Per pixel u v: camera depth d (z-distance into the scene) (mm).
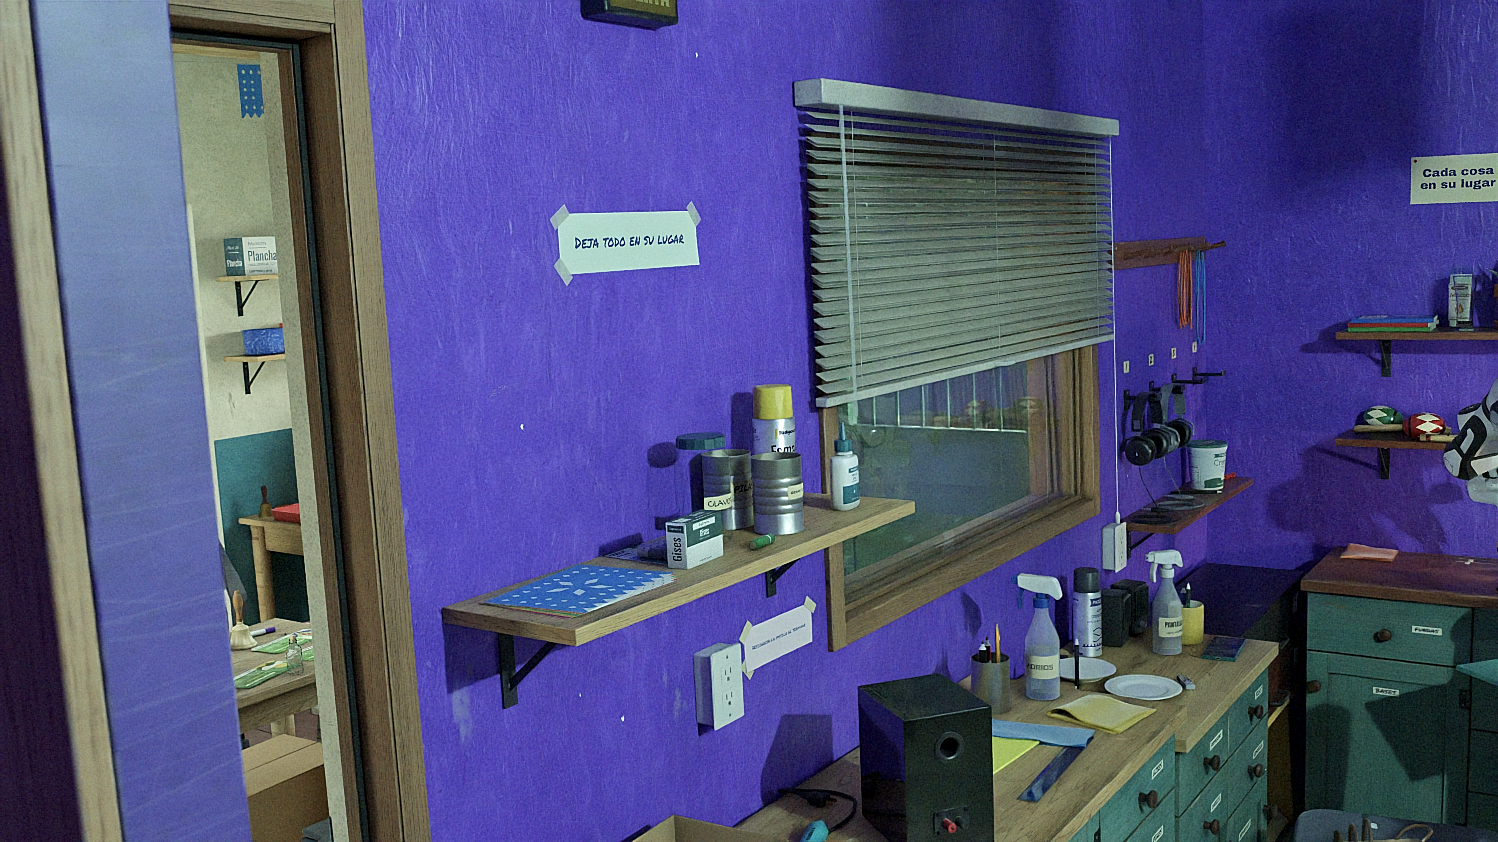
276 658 3601
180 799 392
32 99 348
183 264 389
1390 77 3736
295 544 5531
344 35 1478
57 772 368
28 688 370
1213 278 4096
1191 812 2697
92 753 368
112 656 372
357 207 1502
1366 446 3718
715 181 2050
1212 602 3642
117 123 369
